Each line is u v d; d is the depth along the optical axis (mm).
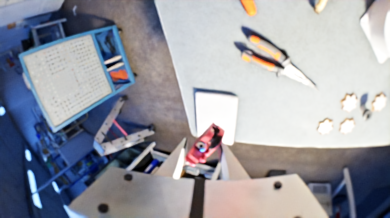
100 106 2983
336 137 240
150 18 1355
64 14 2351
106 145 1676
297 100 301
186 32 418
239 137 466
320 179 875
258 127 407
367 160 443
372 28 91
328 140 261
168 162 137
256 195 59
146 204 63
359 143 179
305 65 258
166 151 2260
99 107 3043
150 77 1719
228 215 50
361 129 173
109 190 72
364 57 136
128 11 1464
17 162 3352
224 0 314
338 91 213
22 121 6262
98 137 1685
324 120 257
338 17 157
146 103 1983
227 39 358
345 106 200
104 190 71
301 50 252
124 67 1714
